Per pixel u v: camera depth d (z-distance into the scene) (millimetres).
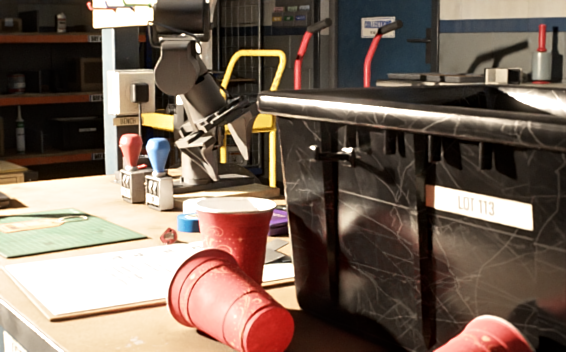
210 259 758
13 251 1062
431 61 4554
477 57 4300
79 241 1120
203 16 1199
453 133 585
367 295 734
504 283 593
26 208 1369
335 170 743
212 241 802
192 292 738
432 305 663
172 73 1138
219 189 1464
